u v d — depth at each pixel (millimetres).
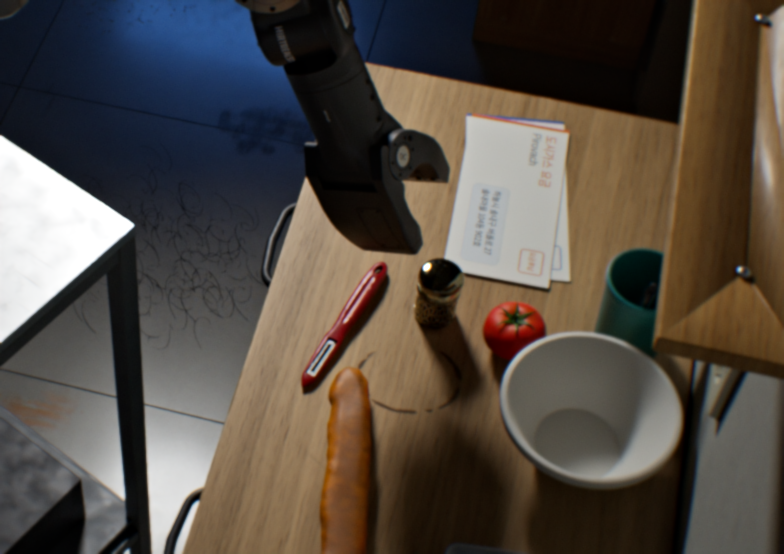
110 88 2814
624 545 1328
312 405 1425
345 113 1291
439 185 1597
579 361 1396
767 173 1072
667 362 1451
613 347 1383
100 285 2523
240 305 2494
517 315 1425
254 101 2789
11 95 2805
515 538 1334
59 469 2012
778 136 1095
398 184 1325
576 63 2844
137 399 1846
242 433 1407
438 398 1428
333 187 1355
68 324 2473
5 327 1522
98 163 2696
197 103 2787
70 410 2368
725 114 1109
